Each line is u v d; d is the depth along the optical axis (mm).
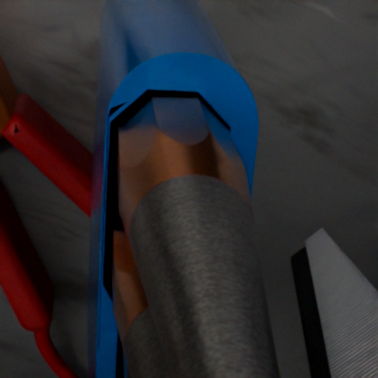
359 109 206
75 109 200
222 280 60
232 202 73
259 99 203
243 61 198
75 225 214
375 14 196
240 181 80
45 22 190
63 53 194
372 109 207
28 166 206
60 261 218
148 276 67
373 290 66
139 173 80
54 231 214
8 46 192
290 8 194
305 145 209
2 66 188
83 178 190
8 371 232
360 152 211
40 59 194
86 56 194
